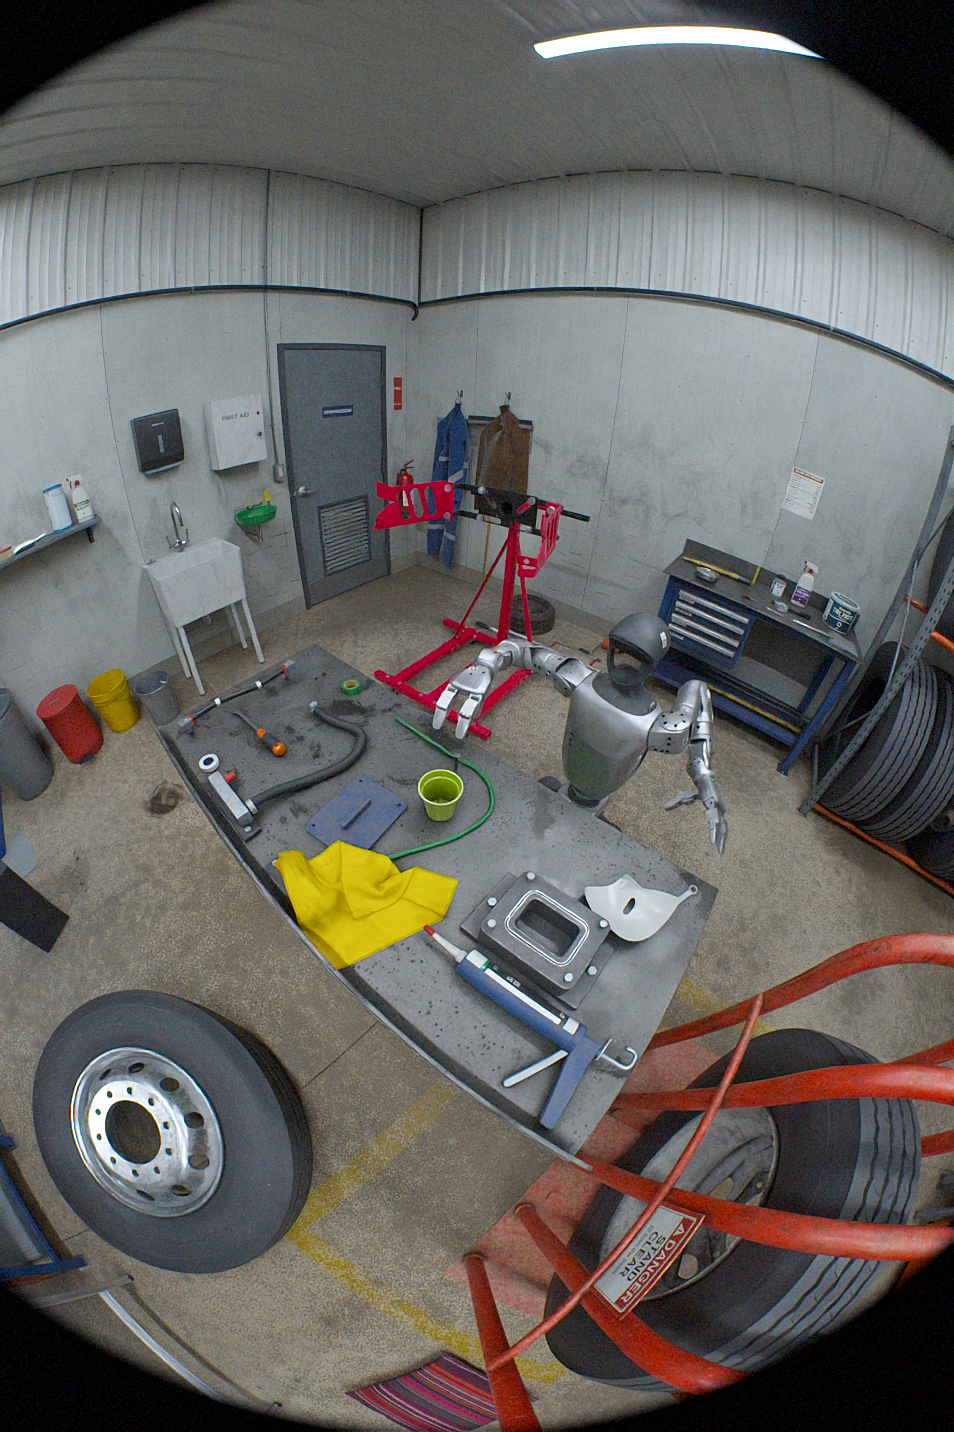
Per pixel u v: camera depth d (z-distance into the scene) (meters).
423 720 1.128
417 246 2.243
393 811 0.888
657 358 1.900
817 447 1.557
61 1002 0.974
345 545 3.470
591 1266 0.352
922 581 1.407
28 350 0.947
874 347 0.955
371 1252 0.524
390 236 2.041
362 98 0.579
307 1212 0.618
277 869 0.721
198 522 2.371
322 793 0.925
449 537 3.646
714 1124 0.620
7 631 1.588
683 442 2.113
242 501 2.550
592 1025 0.551
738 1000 1.181
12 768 1.556
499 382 2.676
